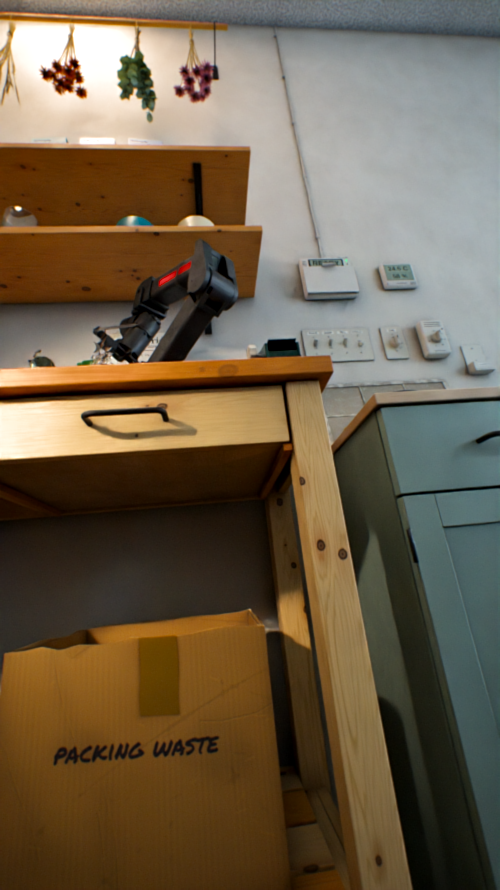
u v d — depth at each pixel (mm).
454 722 500
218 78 1550
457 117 1587
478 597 555
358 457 754
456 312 1226
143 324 902
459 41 1794
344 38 1729
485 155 1514
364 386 1096
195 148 1034
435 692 536
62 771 450
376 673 739
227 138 1433
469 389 669
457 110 1604
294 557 837
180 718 474
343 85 1604
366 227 1327
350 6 1682
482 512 596
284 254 1256
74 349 1075
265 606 881
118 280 1053
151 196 1142
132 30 1627
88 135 1382
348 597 494
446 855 536
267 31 1702
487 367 1123
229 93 1528
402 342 1161
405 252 1300
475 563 572
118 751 460
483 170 1481
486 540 586
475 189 1439
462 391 666
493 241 1351
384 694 708
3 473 582
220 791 452
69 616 844
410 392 658
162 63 1563
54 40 1561
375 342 1161
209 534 928
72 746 460
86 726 467
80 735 464
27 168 1034
